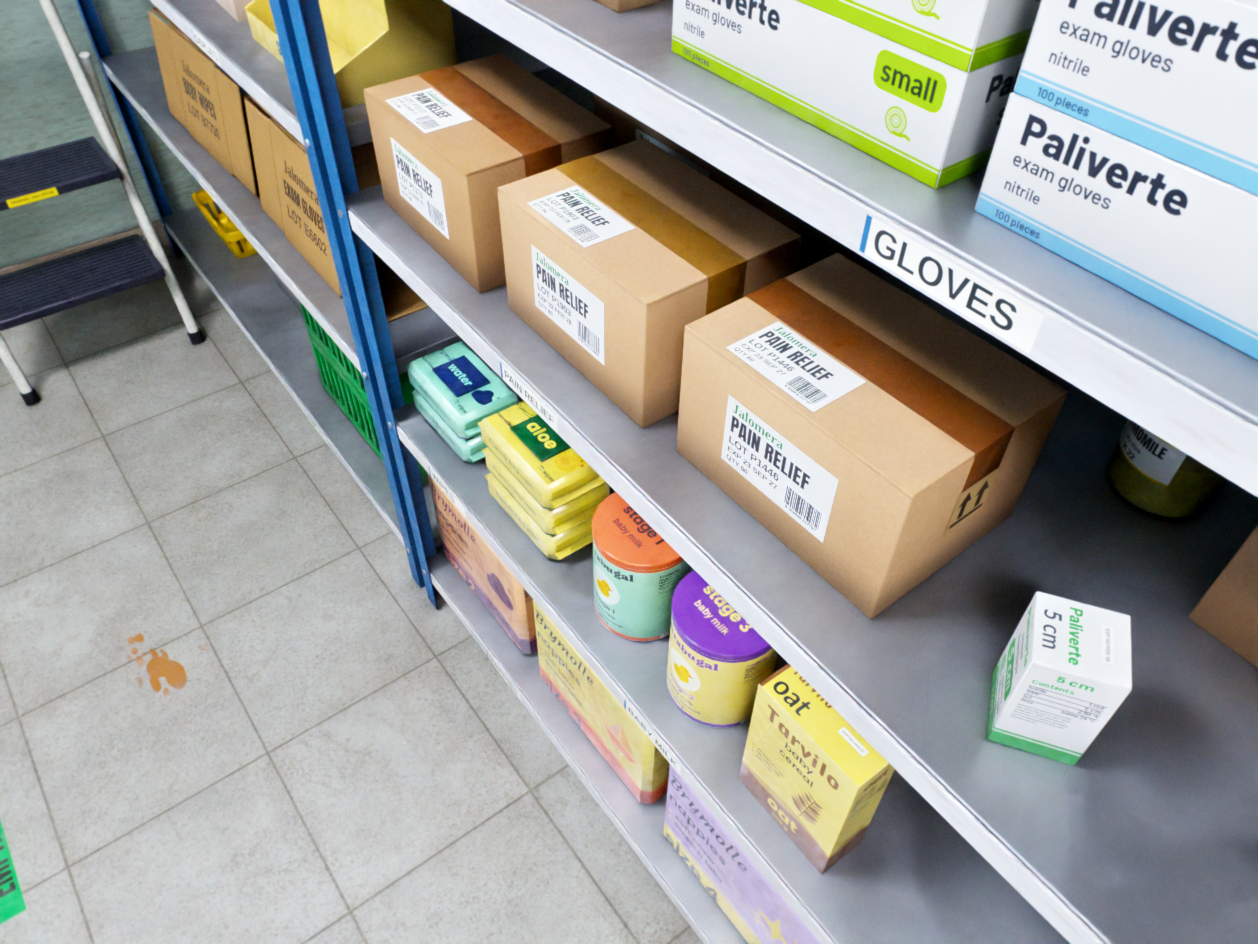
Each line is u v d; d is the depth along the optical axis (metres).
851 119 0.521
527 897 1.457
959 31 0.445
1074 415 0.941
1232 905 0.609
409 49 1.252
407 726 1.660
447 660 1.756
